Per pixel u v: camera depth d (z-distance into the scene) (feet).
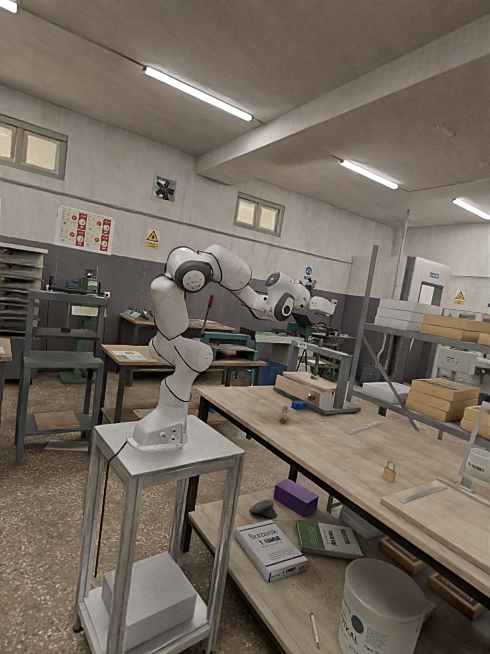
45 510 7.065
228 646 4.918
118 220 16.496
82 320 15.126
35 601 5.156
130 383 15.482
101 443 4.363
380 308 6.906
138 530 6.892
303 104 11.762
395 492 3.664
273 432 4.779
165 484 8.563
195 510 6.459
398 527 3.103
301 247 22.577
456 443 14.446
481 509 3.459
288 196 21.416
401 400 6.279
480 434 5.361
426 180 16.750
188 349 4.209
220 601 4.678
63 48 10.634
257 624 5.307
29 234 14.733
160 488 8.371
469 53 7.564
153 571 4.943
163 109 13.550
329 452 4.404
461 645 4.546
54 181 14.908
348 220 24.415
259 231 20.826
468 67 7.739
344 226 24.302
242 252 20.321
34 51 11.006
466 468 4.532
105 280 16.607
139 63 10.811
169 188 18.414
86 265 16.072
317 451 4.382
